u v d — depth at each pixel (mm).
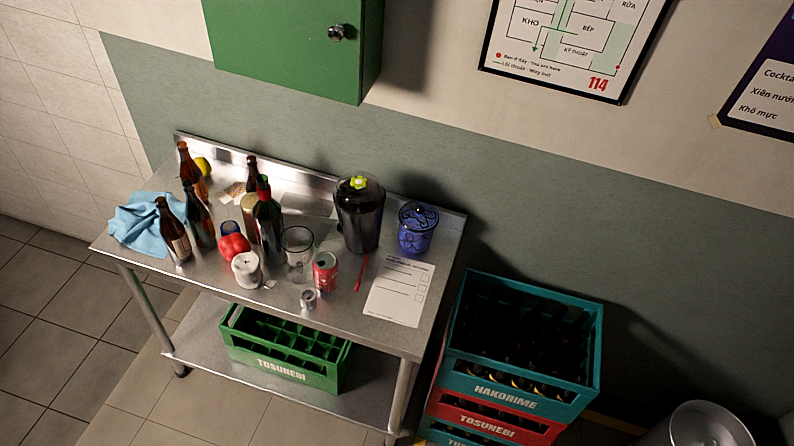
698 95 1106
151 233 1488
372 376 1979
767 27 975
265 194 1270
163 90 1578
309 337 2042
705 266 1446
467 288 1711
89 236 2433
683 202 1314
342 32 1048
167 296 2339
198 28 1369
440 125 1364
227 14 1128
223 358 1972
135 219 1480
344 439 2024
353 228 1406
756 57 1017
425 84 1287
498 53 1161
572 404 1509
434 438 2008
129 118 1722
